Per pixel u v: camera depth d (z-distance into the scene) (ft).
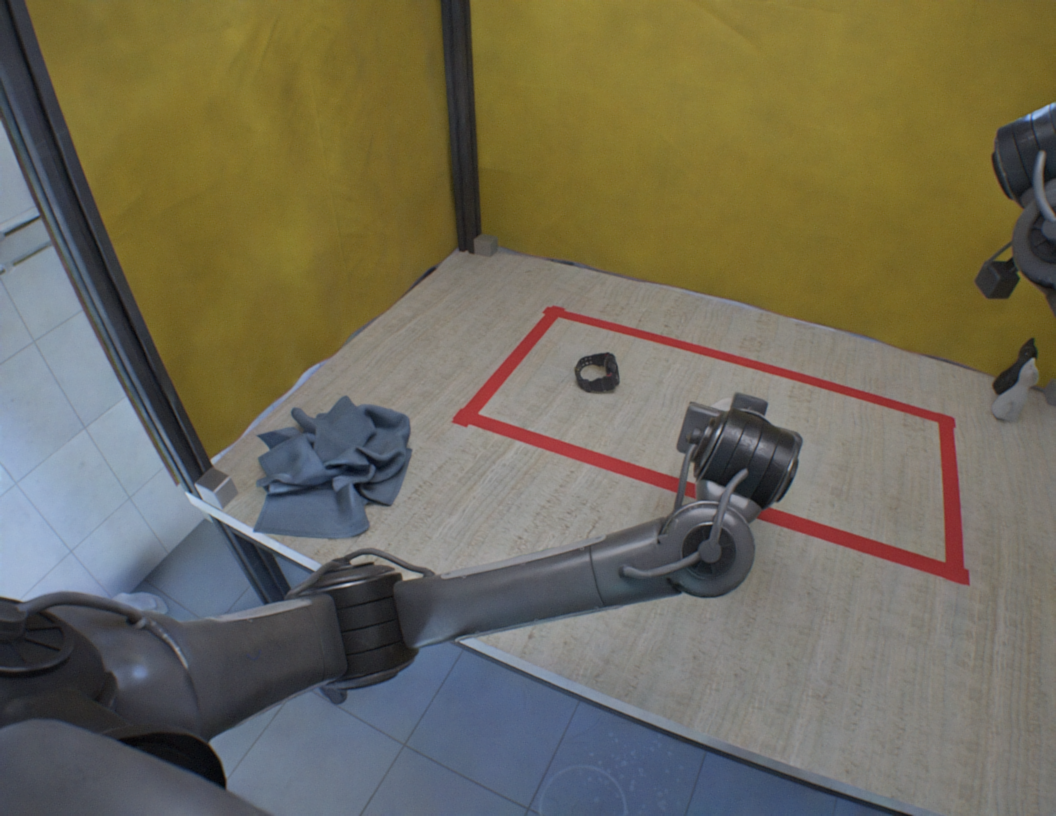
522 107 3.573
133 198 1.991
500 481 2.654
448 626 1.435
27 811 0.331
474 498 2.582
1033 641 1.951
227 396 2.726
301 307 3.052
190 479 2.462
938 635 2.014
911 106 2.613
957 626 2.034
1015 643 1.954
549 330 3.527
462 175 3.915
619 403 3.038
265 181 2.568
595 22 3.074
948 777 1.623
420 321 3.615
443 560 2.343
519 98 3.546
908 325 3.288
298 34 2.426
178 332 2.365
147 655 0.794
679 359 3.312
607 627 2.118
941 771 1.641
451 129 3.696
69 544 4.179
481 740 4.028
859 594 2.174
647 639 2.078
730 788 3.717
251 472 2.692
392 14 2.918
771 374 3.210
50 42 1.519
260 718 4.091
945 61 2.420
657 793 3.721
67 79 1.616
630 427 2.906
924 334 3.270
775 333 3.508
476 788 3.771
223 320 2.597
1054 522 2.375
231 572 5.066
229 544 2.866
